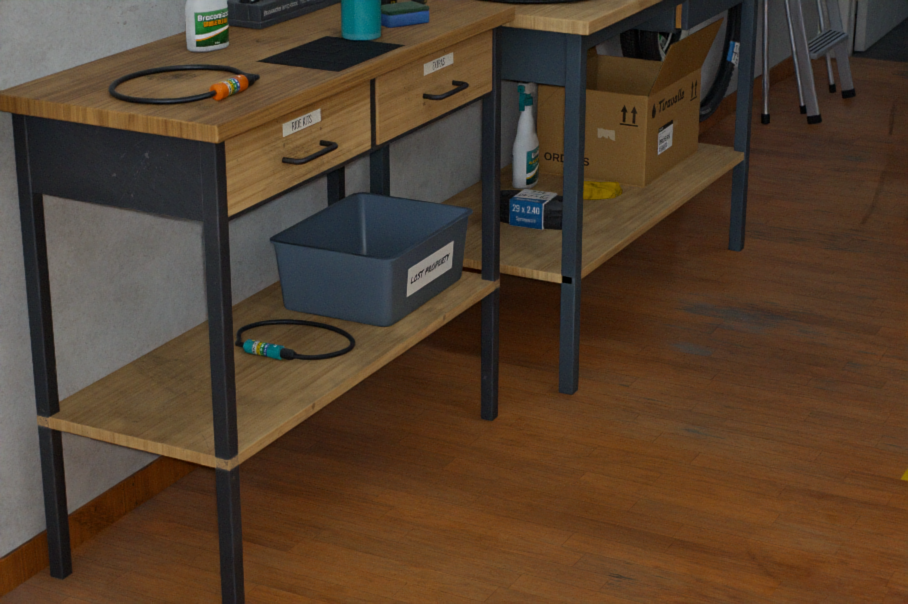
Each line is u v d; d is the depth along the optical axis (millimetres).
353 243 3991
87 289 3401
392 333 3634
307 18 3620
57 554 3351
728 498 3683
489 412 4026
